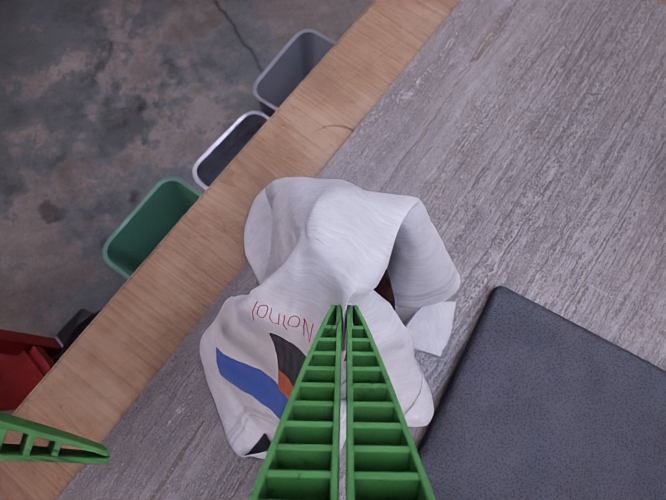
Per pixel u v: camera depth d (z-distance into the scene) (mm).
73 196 1283
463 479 350
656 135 457
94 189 1289
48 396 382
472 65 475
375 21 491
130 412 378
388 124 454
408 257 235
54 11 1452
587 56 481
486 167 444
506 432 360
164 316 402
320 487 118
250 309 245
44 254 1236
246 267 413
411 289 273
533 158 447
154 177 1303
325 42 969
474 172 442
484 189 438
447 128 454
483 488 348
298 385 150
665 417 365
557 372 373
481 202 434
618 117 462
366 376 158
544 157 448
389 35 486
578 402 367
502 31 488
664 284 416
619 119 461
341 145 450
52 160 1311
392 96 463
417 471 118
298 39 971
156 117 1355
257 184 437
